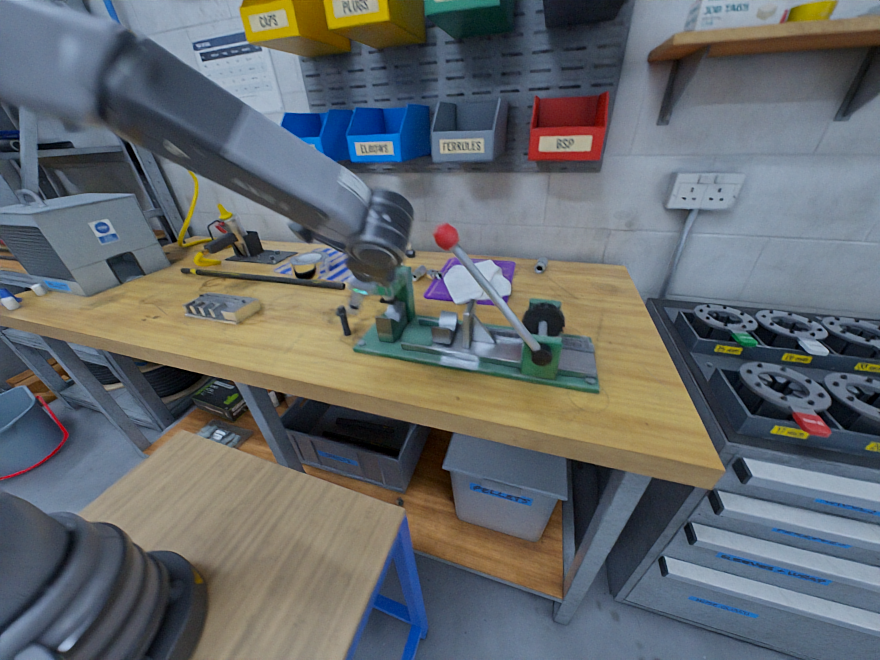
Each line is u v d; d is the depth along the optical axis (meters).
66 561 0.307
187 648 0.394
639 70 0.742
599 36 0.723
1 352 1.849
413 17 0.734
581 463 1.362
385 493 1.082
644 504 0.811
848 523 0.531
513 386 0.531
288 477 0.611
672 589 0.808
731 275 0.908
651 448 0.421
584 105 0.788
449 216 1.066
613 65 0.740
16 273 1.101
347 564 0.484
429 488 1.092
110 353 1.216
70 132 1.371
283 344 0.663
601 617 0.931
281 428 0.850
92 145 1.373
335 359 0.612
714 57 0.694
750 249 0.861
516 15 0.745
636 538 0.830
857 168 0.715
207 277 0.998
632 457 0.424
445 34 0.805
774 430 0.519
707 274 0.925
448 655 0.876
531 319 0.564
